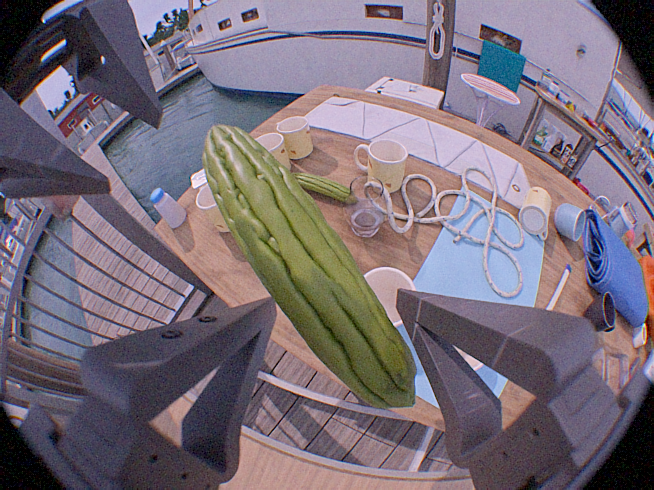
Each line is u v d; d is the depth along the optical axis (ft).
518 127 5.242
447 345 0.207
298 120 1.763
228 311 0.220
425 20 4.251
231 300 1.276
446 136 1.834
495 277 1.112
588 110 2.247
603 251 0.707
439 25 3.092
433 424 0.770
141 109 0.185
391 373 0.221
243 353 0.222
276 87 10.691
